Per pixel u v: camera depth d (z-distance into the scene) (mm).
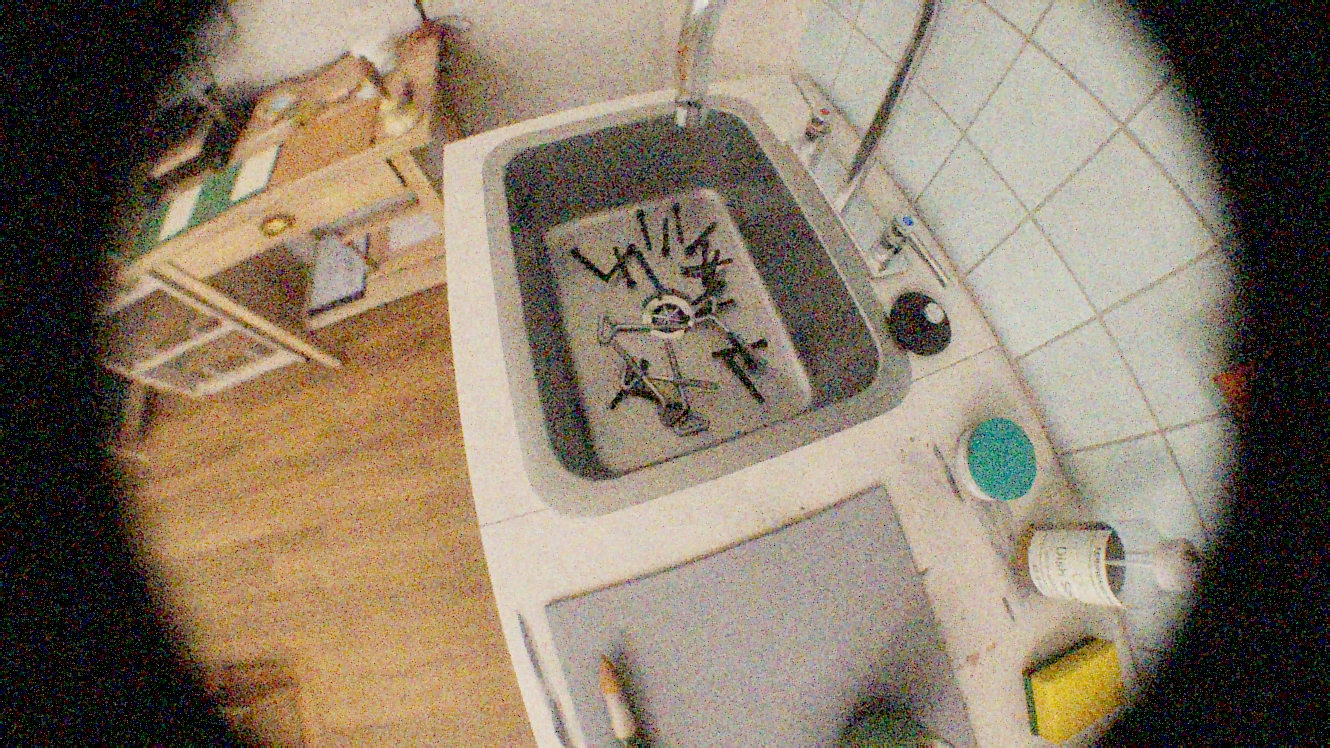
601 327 543
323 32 758
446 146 479
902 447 334
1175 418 212
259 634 912
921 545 301
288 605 961
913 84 281
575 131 480
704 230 609
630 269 588
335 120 695
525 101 1200
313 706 842
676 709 251
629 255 588
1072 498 310
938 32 236
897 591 283
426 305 1380
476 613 1001
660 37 1136
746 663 265
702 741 242
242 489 1093
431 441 1192
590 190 574
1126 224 221
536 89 1174
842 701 251
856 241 404
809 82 536
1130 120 193
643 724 247
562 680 262
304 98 754
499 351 366
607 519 311
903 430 339
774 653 268
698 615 279
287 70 790
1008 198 320
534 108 1236
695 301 524
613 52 1142
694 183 627
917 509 312
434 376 1275
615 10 1015
